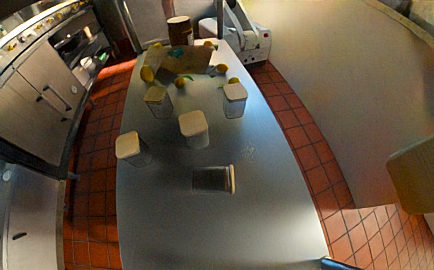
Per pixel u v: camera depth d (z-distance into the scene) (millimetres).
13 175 279
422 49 163
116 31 1420
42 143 485
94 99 1166
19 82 336
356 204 617
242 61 1084
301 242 271
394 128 371
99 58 1267
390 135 396
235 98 377
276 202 328
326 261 221
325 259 230
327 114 808
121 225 302
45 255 293
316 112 910
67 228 588
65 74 683
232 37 915
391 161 366
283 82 1166
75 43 848
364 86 491
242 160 389
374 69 408
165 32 1301
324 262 223
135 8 980
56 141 590
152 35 1287
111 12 1184
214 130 439
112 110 1066
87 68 1183
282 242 277
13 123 314
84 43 958
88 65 1198
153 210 326
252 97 506
